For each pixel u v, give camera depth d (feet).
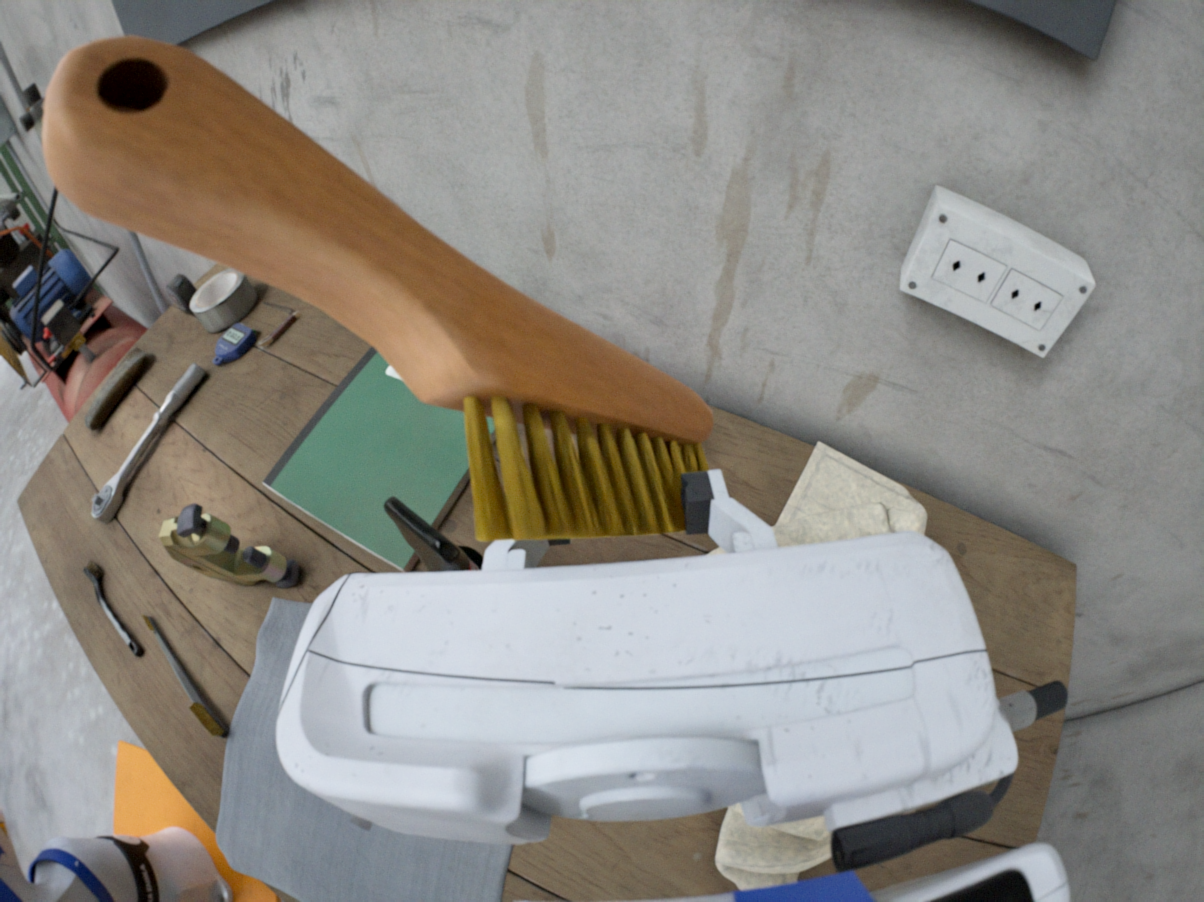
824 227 1.067
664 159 1.126
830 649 0.375
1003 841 0.870
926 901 0.181
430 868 0.977
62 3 1.068
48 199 4.455
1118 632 1.460
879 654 0.370
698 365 1.677
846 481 1.513
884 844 0.274
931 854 0.901
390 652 0.415
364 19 1.045
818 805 0.306
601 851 1.008
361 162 1.571
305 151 0.270
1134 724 1.645
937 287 0.919
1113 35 0.359
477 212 1.560
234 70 1.352
